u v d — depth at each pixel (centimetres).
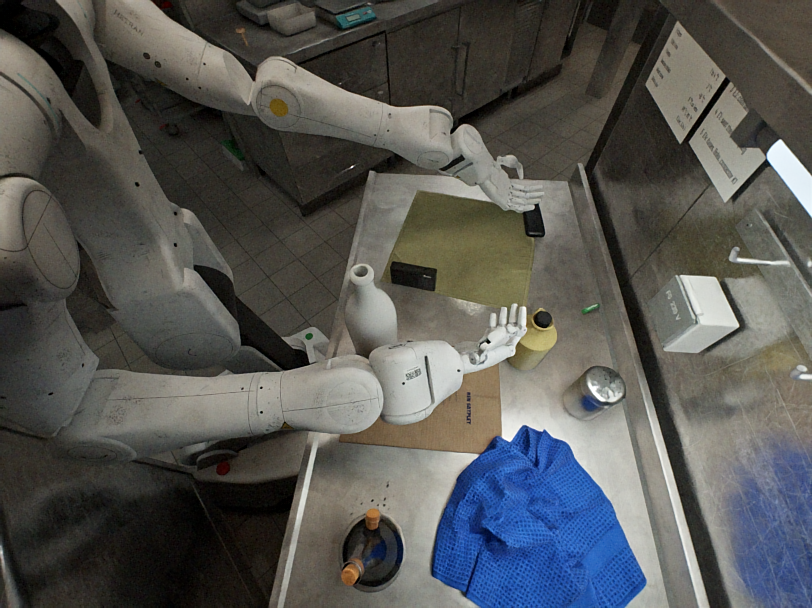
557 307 77.7
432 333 74.6
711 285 48.4
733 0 21.7
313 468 60.6
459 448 61.6
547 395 66.9
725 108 49.0
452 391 48.6
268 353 83.3
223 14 174.5
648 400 60.0
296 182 195.0
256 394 41.8
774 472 39.5
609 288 74.4
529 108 290.5
